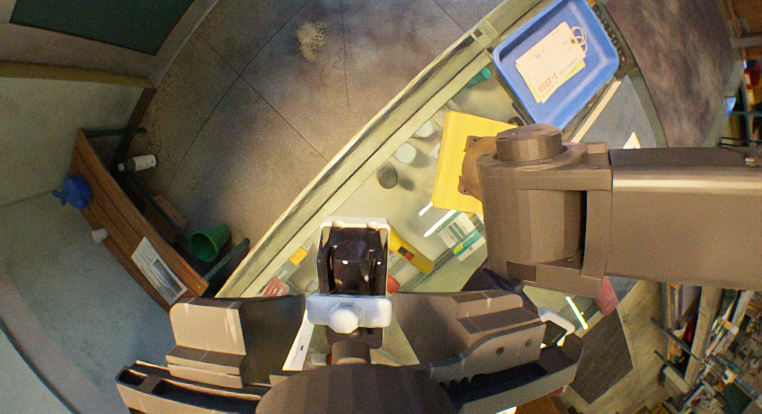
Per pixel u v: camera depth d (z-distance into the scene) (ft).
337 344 0.186
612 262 0.255
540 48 0.646
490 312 0.259
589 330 5.146
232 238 4.035
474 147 0.641
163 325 2.732
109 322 2.005
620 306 5.021
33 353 0.846
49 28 0.882
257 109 3.469
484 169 0.362
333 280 0.841
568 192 0.290
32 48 0.834
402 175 2.435
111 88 2.262
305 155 3.697
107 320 1.995
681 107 0.696
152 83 3.177
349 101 3.503
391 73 3.407
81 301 1.786
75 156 2.091
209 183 3.750
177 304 0.208
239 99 3.407
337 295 0.513
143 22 2.082
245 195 3.832
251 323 0.247
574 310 1.086
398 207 2.522
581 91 0.686
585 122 0.729
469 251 1.802
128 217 2.386
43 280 1.390
